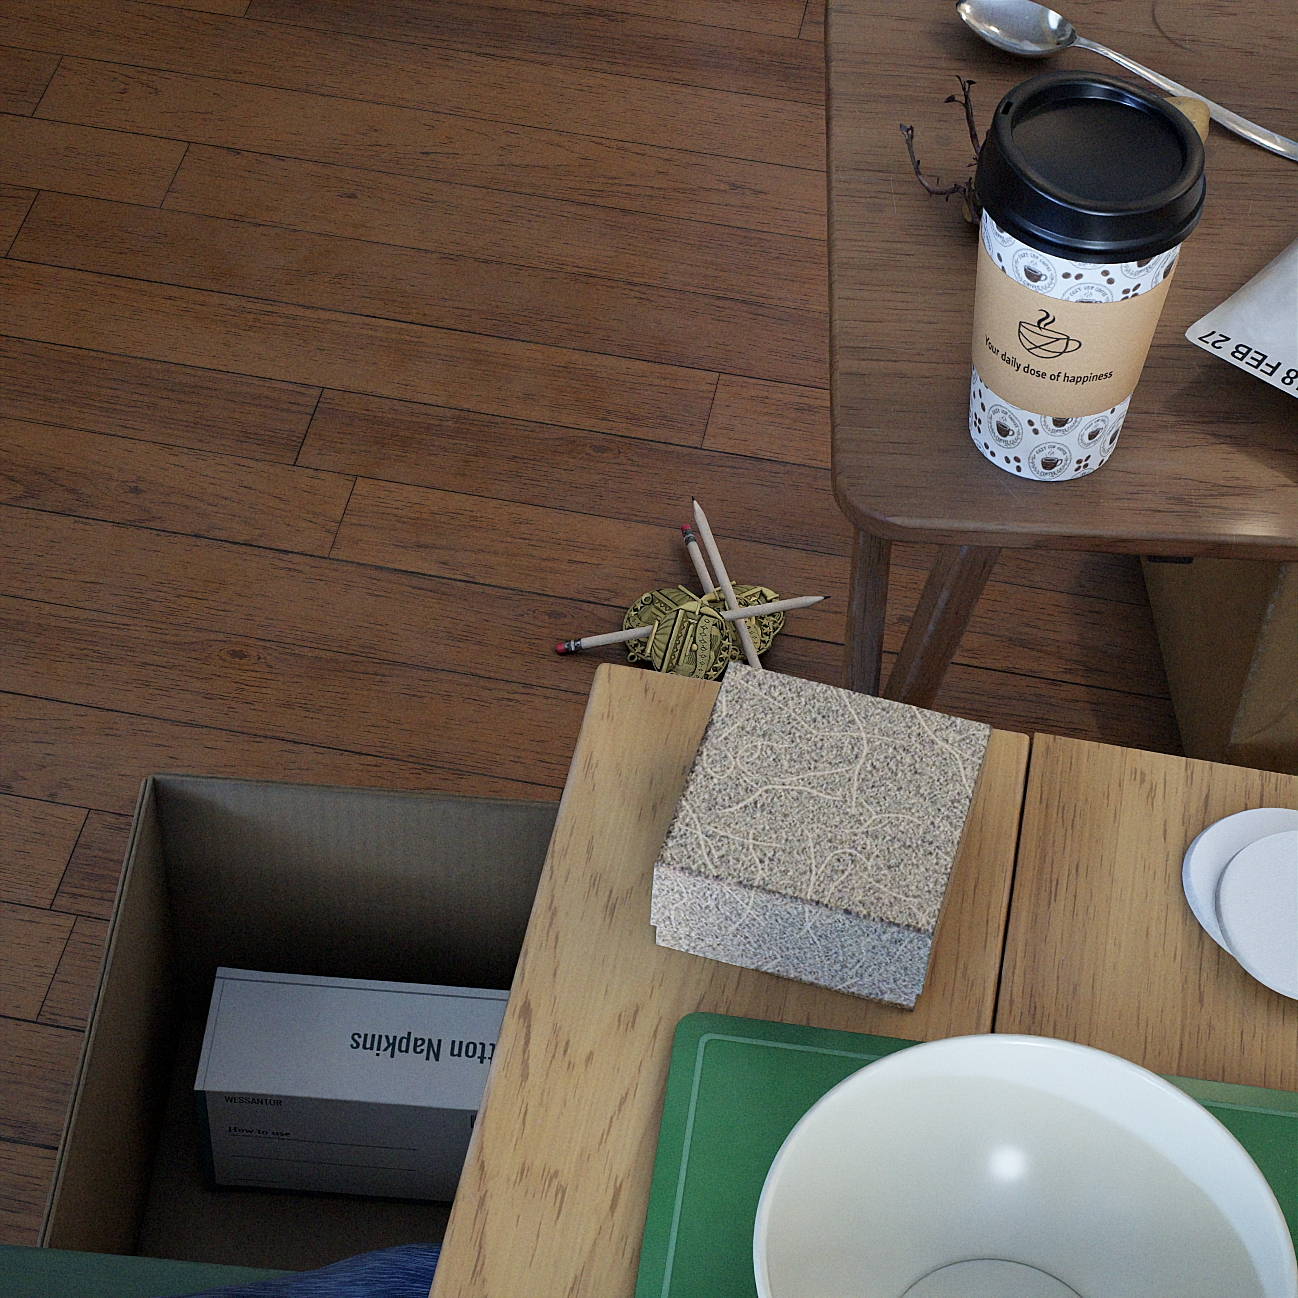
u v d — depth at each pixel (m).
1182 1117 0.872
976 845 1.023
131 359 2.237
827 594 2.110
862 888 0.952
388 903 1.743
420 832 1.693
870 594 1.572
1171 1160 0.880
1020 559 2.141
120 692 2.022
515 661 2.056
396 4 2.538
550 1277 0.906
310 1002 1.729
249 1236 1.748
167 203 2.356
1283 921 0.994
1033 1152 0.898
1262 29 1.466
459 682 2.041
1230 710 1.911
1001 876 1.015
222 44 2.492
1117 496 1.248
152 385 2.220
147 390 2.216
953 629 1.398
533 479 2.172
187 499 2.144
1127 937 1.000
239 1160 1.739
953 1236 0.898
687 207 2.380
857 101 1.415
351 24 2.517
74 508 2.133
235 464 2.169
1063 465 1.244
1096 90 1.182
